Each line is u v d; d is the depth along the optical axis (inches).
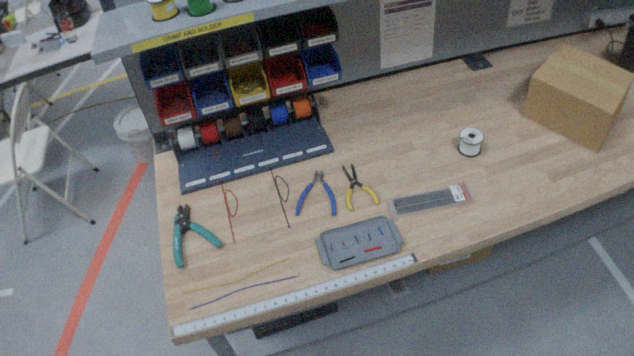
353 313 69.61
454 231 47.19
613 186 49.30
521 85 63.12
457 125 58.21
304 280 44.64
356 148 56.65
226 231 49.40
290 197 52.06
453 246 45.95
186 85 52.65
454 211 48.95
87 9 100.66
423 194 50.58
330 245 46.91
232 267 46.21
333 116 61.11
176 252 46.76
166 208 52.25
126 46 40.24
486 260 73.97
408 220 48.64
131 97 127.14
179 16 42.73
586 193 49.00
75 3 95.55
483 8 61.02
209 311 42.91
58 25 97.33
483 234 46.61
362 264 45.40
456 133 57.21
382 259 45.62
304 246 47.39
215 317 42.40
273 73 57.39
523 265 72.99
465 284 71.34
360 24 57.28
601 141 51.70
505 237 47.45
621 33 72.37
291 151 56.30
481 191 50.53
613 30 73.08
